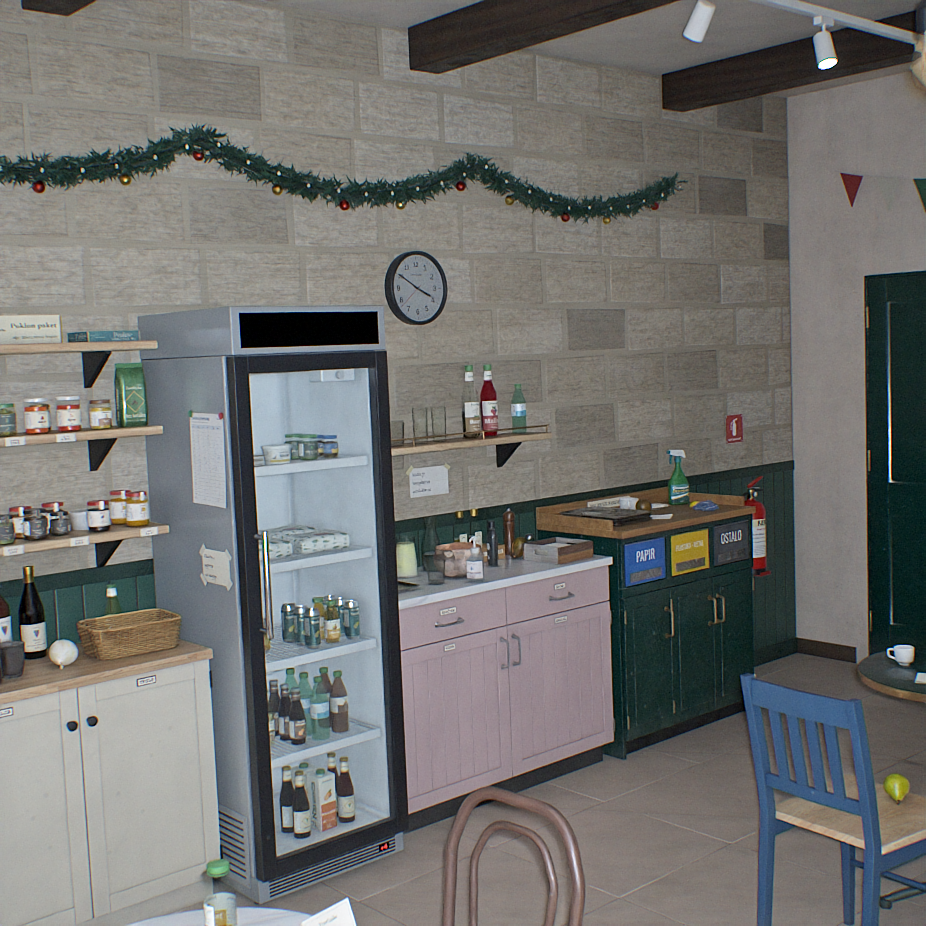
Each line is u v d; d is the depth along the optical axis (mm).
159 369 4142
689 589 5517
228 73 4439
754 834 4442
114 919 3870
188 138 4285
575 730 5090
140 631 3903
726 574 5695
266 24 4535
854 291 6528
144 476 4281
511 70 5362
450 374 5199
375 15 4776
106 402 3957
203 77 4373
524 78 5415
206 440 3947
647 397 6056
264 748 3911
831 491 6742
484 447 5347
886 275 6379
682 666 5500
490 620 4736
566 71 5586
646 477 6074
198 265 4391
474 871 2612
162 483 4200
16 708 3567
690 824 4560
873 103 6350
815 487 6815
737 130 6450
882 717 5746
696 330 6289
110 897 3786
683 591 5489
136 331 4020
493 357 5361
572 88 5616
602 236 5789
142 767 3847
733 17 5023
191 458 4033
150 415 4220
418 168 5040
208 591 4029
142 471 4276
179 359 4034
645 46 5448
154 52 4247
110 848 3786
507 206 5377
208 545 4001
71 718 3679
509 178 5272
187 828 3961
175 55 4300
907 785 3495
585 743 5126
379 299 4932
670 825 4558
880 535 6545
